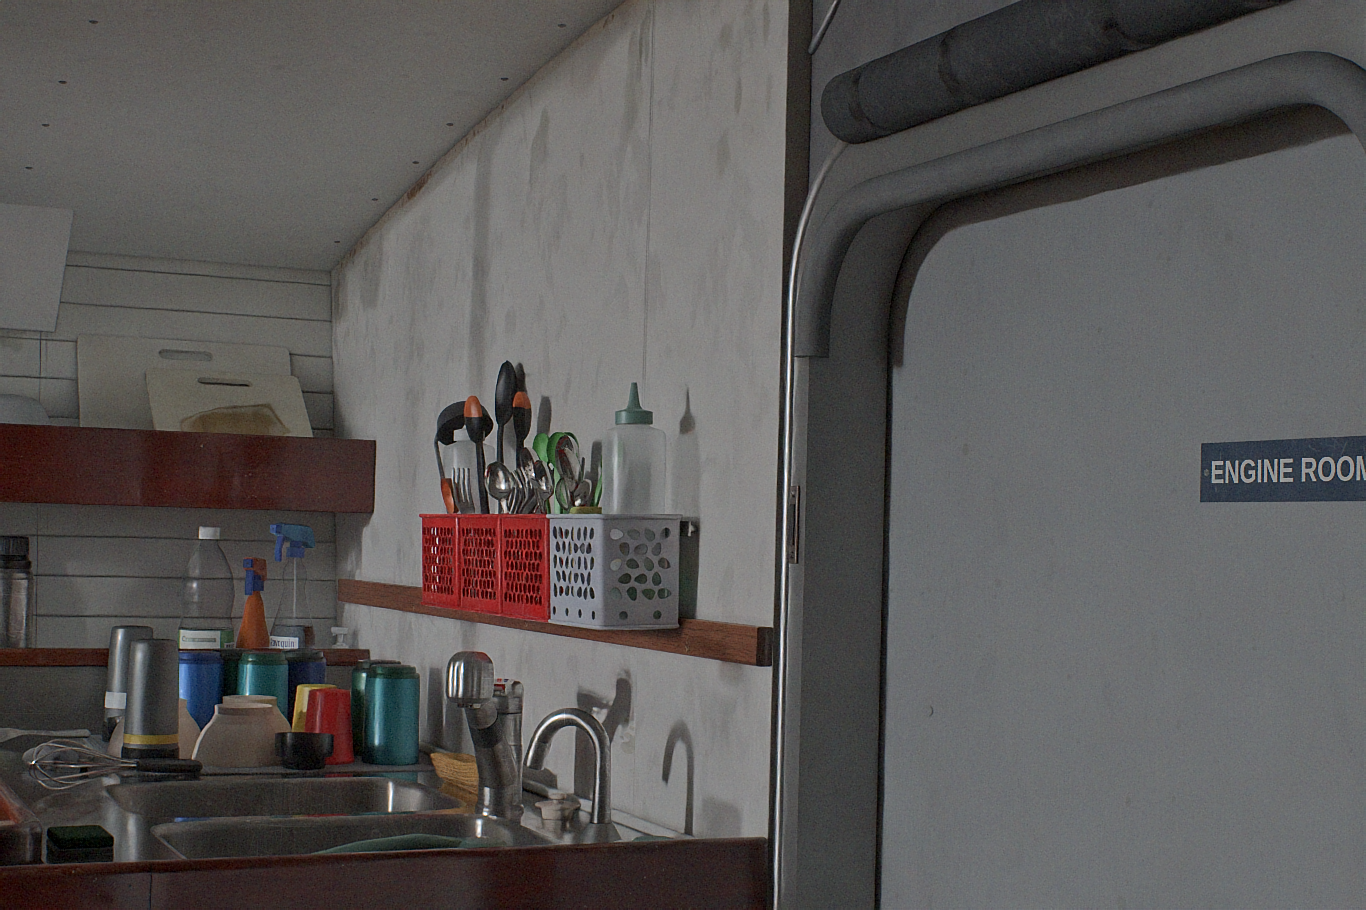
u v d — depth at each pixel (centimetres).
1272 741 163.2
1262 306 166.5
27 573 353.2
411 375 351.6
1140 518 180.1
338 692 311.1
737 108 235.2
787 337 221.2
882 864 218.7
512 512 275.2
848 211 208.0
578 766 272.6
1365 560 154.6
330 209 367.8
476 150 323.7
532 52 290.4
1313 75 145.0
